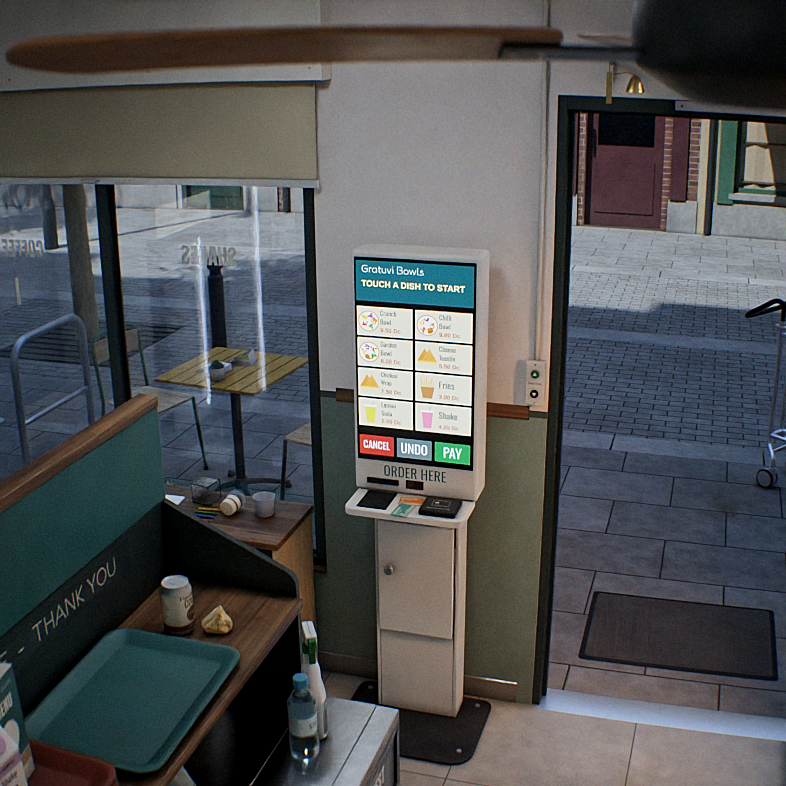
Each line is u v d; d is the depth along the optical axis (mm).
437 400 3293
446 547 3467
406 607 3593
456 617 3567
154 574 2283
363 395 3364
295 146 3324
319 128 3316
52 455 1908
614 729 3638
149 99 3419
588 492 5584
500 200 3222
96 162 3557
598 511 5360
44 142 3593
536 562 3598
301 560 3712
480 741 3595
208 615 2122
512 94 3101
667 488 5616
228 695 1920
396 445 3391
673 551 4926
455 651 3616
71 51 669
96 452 2013
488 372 3421
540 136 3105
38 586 1851
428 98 3181
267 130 3334
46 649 1887
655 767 3425
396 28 649
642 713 3715
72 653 1976
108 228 3692
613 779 3375
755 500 5447
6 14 3410
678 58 651
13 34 3428
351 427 3638
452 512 3270
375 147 3283
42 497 1846
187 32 643
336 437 3669
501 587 3672
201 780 2067
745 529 5126
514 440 3473
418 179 3277
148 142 3473
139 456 2178
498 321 3354
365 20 3155
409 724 3676
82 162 3574
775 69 614
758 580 4633
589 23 2962
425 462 3380
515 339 3357
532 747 3556
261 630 2136
